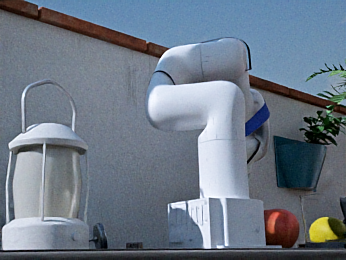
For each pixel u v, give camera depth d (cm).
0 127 105.3
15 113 108.1
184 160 138.0
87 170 77.4
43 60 115.0
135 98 130.7
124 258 50.5
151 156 130.6
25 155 73.5
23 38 112.7
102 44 126.9
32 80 112.2
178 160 136.5
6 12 111.1
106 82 125.5
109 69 126.9
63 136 73.4
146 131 131.0
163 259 53.6
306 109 182.2
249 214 80.4
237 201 79.5
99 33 124.3
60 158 73.4
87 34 123.5
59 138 72.8
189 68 104.7
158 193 129.8
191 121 88.1
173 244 83.5
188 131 141.0
